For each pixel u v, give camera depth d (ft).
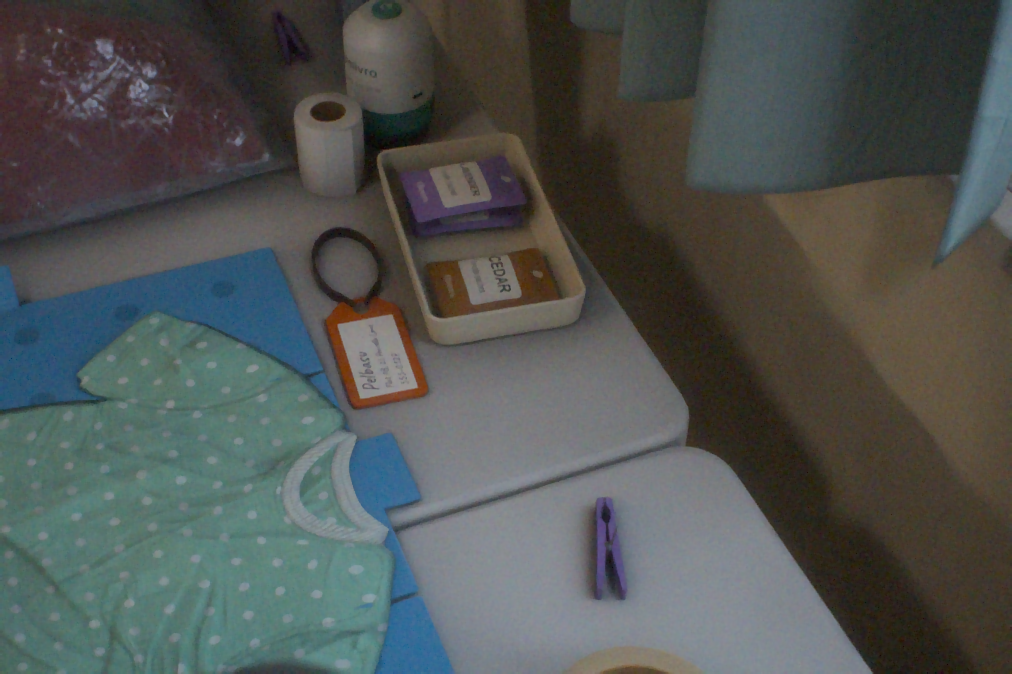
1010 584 3.422
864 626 4.154
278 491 3.114
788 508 4.409
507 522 3.106
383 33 3.758
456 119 4.100
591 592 2.982
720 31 2.645
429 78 3.899
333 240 3.736
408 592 2.953
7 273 3.545
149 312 3.512
